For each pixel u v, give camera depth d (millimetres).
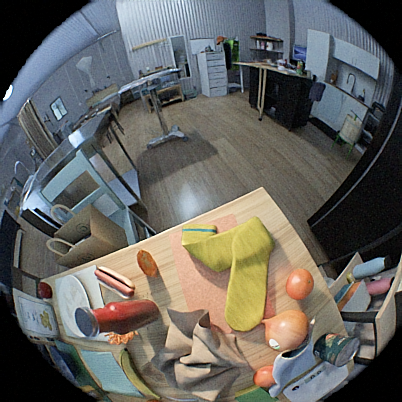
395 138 144
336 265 702
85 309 80
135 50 1506
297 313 147
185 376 94
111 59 2339
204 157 1559
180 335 179
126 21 748
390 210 255
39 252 995
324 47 801
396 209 214
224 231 303
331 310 163
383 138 212
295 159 1436
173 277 260
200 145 1695
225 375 114
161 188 1376
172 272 266
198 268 264
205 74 2352
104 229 464
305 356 111
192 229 304
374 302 187
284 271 242
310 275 191
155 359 122
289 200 1160
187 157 1590
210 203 1226
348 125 1064
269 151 1534
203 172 1433
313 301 191
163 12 886
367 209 410
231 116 2095
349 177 490
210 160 1522
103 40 1483
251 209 329
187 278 254
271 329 145
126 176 1341
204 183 1353
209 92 2667
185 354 143
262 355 145
